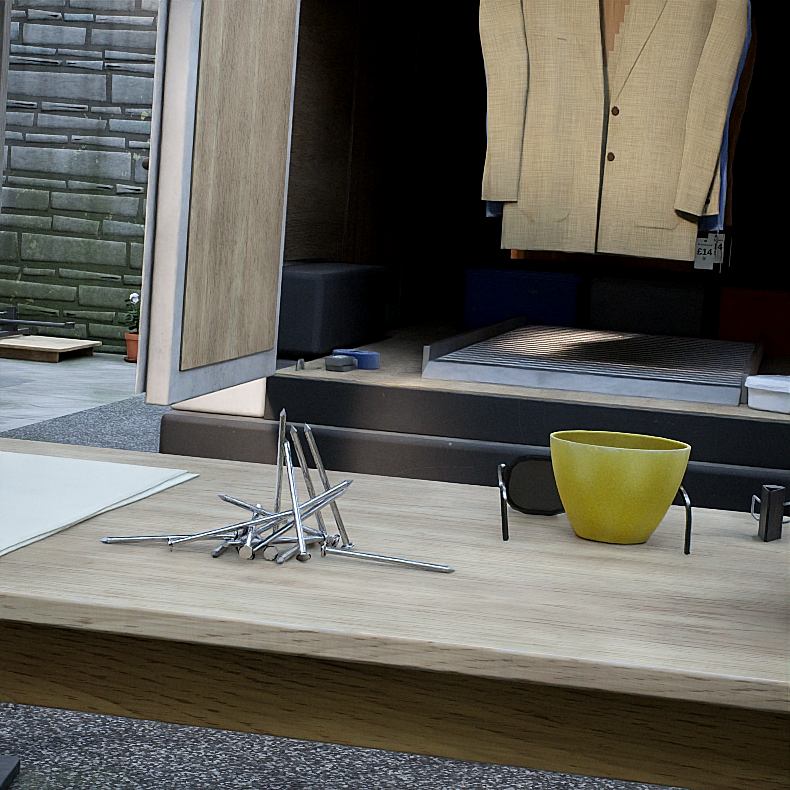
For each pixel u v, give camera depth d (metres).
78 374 9.575
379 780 3.378
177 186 3.555
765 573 1.379
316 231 5.380
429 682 1.142
